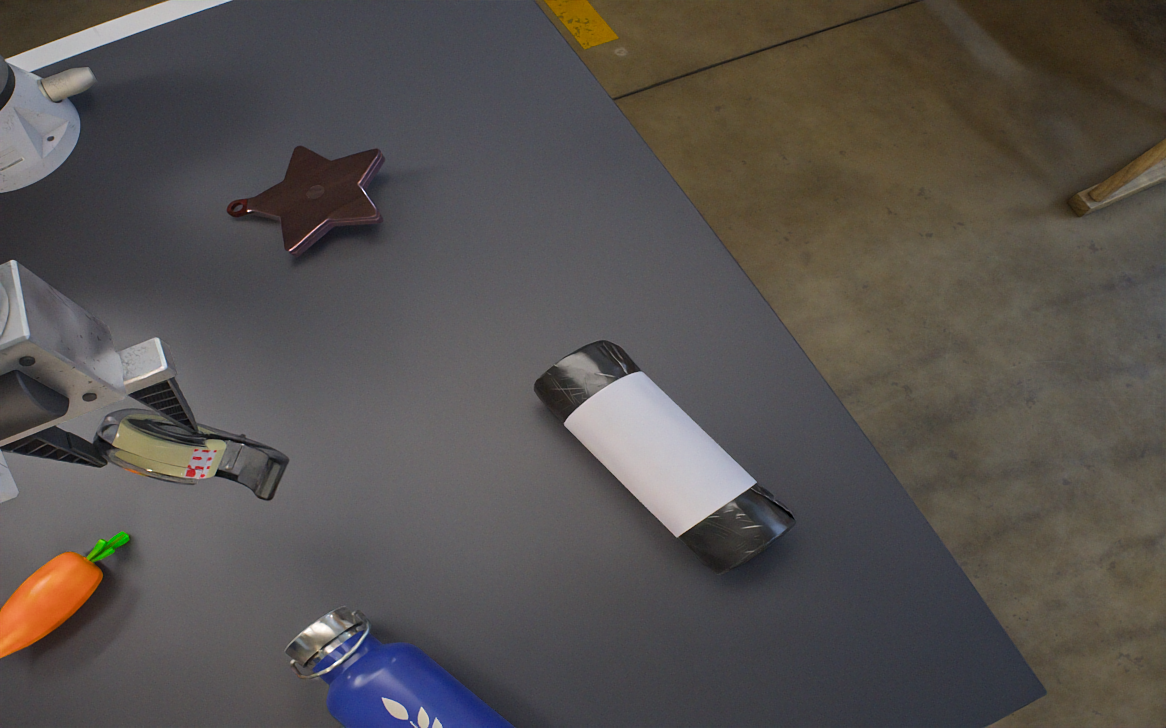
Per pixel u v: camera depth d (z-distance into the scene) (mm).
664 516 653
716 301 760
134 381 432
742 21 1950
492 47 835
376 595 671
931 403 1678
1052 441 1663
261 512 687
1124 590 1576
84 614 655
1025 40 1974
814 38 1943
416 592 673
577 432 673
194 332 732
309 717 639
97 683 639
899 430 1658
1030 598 1566
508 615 670
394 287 752
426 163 791
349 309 744
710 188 1806
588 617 672
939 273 1767
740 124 1859
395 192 781
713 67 1906
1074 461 1652
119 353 439
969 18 1986
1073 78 1945
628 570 685
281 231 765
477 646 662
